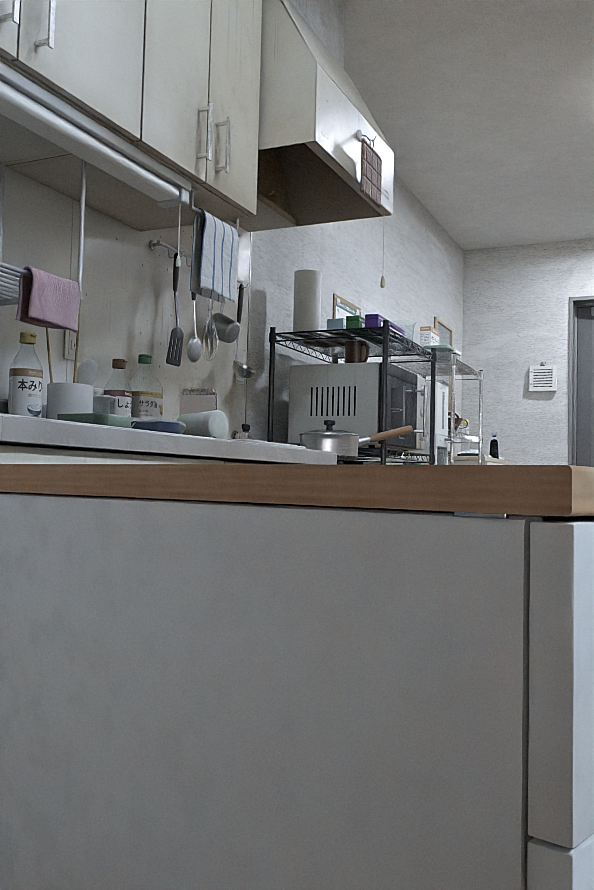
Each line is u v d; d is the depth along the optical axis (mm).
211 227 1945
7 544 590
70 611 535
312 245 3333
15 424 1015
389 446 2887
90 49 1506
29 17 1364
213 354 2616
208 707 446
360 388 2794
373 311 4002
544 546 328
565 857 316
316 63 2069
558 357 5380
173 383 2409
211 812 440
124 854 486
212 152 1901
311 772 397
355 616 385
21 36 1347
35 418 1054
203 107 1836
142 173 1710
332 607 394
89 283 2064
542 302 5442
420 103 3513
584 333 5468
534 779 325
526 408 5447
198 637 454
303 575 407
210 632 448
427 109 3567
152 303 2312
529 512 331
